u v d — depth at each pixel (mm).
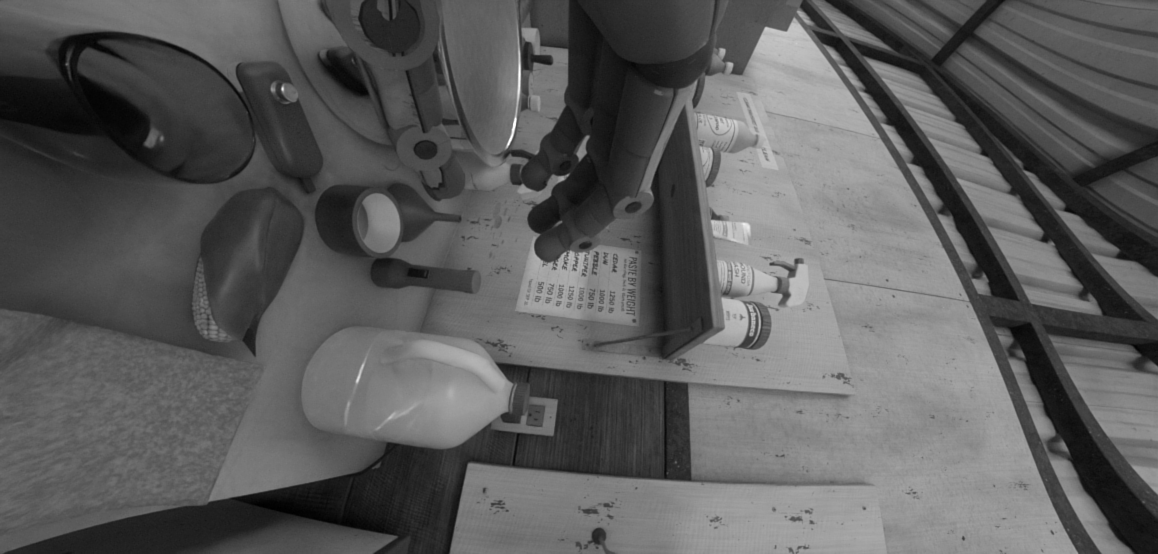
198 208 185
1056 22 1121
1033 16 1173
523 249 633
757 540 430
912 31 1685
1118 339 741
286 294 270
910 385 584
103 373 127
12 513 106
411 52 60
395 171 415
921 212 849
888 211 830
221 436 177
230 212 188
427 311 555
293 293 278
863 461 509
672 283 546
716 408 536
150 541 226
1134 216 1040
